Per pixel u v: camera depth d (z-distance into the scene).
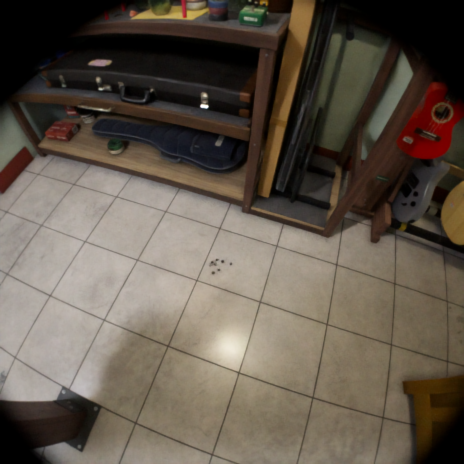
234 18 0.631
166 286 1.088
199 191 1.266
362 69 0.978
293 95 0.774
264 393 0.909
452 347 1.002
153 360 0.946
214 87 0.835
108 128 1.348
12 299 1.020
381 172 1.074
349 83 1.053
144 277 1.103
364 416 0.876
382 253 1.215
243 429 0.850
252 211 1.264
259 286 1.106
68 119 1.475
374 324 1.046
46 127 1.446
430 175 0.956
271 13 0.679
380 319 1.057
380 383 0.933
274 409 0.884
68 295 1.046
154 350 0.963
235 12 0.666
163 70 0.885
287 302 1.078
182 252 1.169
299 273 1.144
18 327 0.965
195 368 0.940
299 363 0.964
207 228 1.237
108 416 0.843
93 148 1.341
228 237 1.218
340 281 1.134
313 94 0.816
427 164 0.967
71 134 1.370
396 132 0.686
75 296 1.046
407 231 1.159
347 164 1.439
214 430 0.844
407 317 1.065
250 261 1.162
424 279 1.157
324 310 1.068
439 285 1.145
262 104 0.764
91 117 1.433
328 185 1.324
